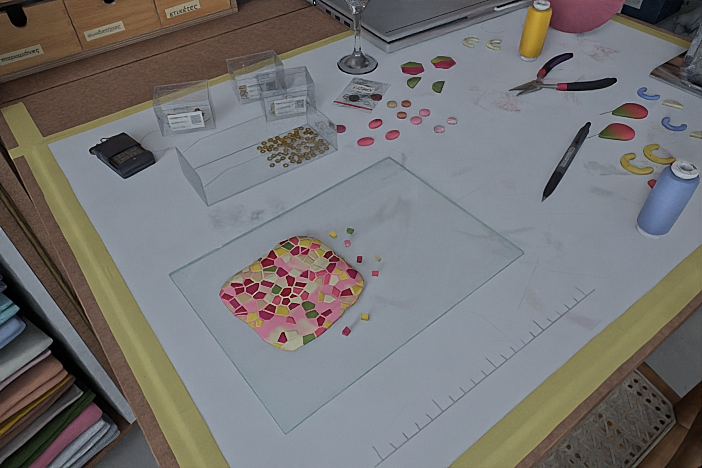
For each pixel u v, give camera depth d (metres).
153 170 0.502
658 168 0.492
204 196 0.456
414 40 0.665
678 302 0.386
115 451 1.074
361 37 0.692
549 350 0.357
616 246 0.424
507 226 0.442
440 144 0.524
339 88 0.602
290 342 0.357
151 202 0.470
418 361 0.353
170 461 0.311
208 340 0.367
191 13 0.719
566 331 0.368
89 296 0.399
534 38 0.612
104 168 0.505
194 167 0.504
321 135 0.535
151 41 0.697
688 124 0.541
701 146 0.515
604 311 0.379
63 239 0.442
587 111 0.561
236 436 0.319
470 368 0.349
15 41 0.611
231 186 0.483
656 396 0.640
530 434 0.319
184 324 0.377
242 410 0.331
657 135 0.529
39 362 0.795
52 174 0.499
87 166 0.508
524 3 0.738
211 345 0.364
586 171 0.491
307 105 0.533
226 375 0.348
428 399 0.334
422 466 0.305
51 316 0.747
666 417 0.620
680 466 0.494
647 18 1.684
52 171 0.503
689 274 0.402
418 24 0.663
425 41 0.681
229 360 0.356
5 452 0.786
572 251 0.421
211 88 0.606
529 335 0.366
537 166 0.497
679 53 0.648
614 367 0.349
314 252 0.415
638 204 0.458
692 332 1.252
